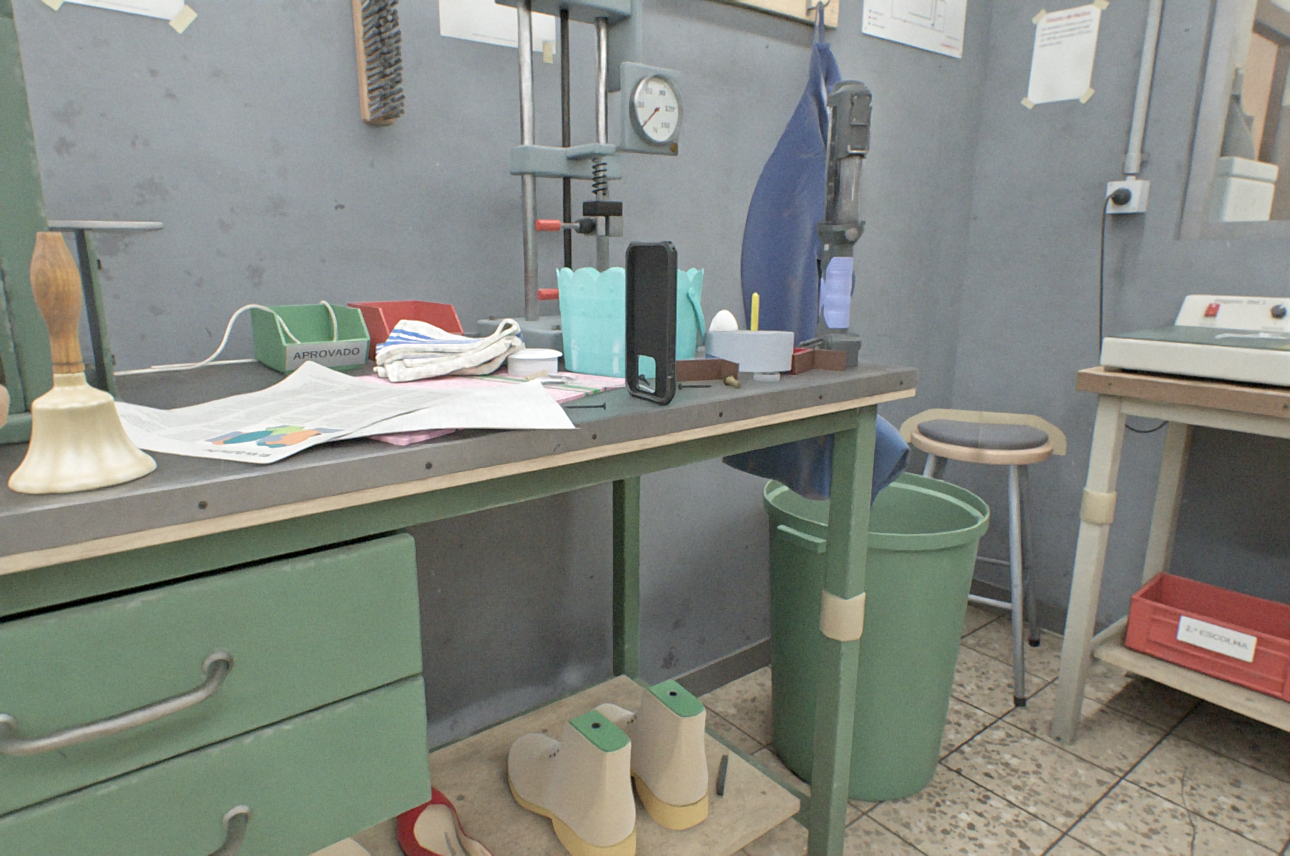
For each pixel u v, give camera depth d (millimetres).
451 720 1424
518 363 901
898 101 1882
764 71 1600
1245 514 1751
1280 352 1258
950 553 1338
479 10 1214
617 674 1551
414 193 1205
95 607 517
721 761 1258
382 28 1057
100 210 969
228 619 565
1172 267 1799
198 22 995
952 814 1441
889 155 1899
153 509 494
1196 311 1657
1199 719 1732
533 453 662
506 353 897
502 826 1124
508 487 700
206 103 1016
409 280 1225
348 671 629
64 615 506
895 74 1856
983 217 2137
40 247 480
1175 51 1739
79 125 941
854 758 1447
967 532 1329
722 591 1817
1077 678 1608
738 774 1235
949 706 1782
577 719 1070
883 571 1332
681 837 1102
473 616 1412
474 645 1424
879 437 1082
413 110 1180
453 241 1258
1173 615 1546
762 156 1640
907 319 2072
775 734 1608
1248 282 1690
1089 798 1483
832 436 1142
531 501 1443
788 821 1424
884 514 1685
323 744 627
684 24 1456
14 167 595
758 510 1843
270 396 773
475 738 1326
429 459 604
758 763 1292
